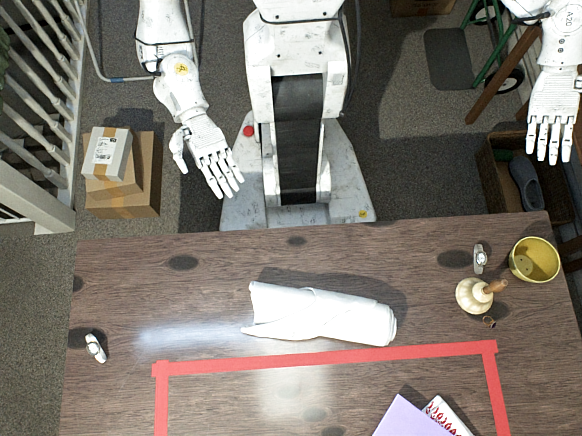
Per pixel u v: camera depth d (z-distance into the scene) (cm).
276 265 103.2
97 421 92.7
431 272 102.5
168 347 97.4
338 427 92.0
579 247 134.6
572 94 79.0
